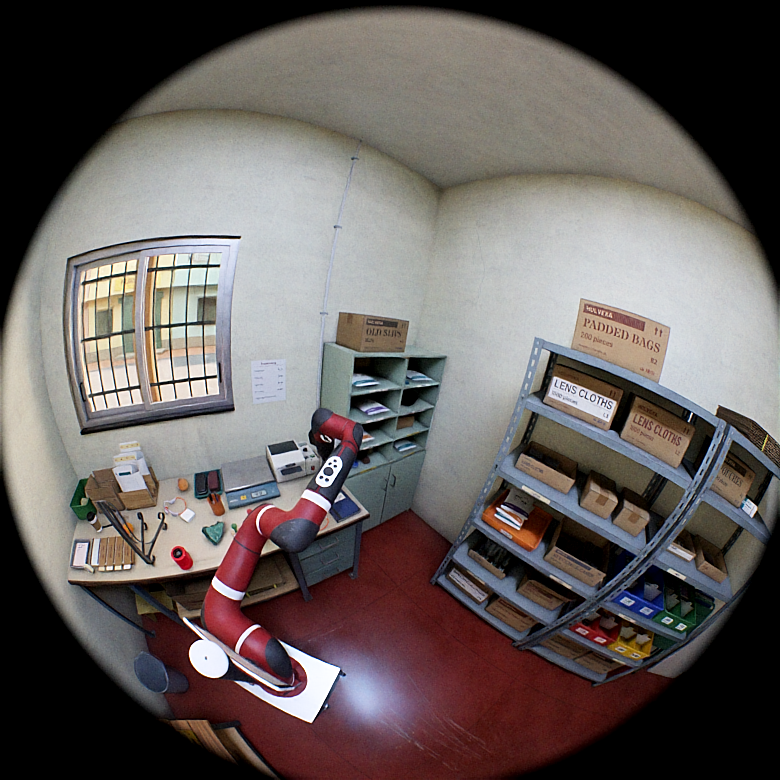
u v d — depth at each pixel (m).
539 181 0.814
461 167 1.007
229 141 0.407
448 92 0.334
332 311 1.311
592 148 0.332
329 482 0.611
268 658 0.259
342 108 0.487
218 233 0.695
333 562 1.152
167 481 0.862
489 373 1.424
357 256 1.253
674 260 0.384
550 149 0.518
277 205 0.811
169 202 0.418
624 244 0.599
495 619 1.012
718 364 0.298
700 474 0.271
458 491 1.722
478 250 1.303
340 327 1.278
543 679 0.480
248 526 0.519
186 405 0.934
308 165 0.768
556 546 0.787
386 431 1.606
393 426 1.540
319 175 0.842
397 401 1.478
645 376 0.492
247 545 0.490
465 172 1.058
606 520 0.627
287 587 1.010
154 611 0.401
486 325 1.384
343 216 1.069
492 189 1.073
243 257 0.844
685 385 0.497
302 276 1.099
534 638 0.755
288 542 0.468
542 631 0.721
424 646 0.905
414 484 1.979
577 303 0.921
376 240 1.278
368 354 1.167
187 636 0.465
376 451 1.719
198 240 0.657
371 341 1.202
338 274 1.231
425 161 1.015
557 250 0.919
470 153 0.823
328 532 0.950
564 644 0.603
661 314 0.553
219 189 0.564
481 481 1.553
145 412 0.749
